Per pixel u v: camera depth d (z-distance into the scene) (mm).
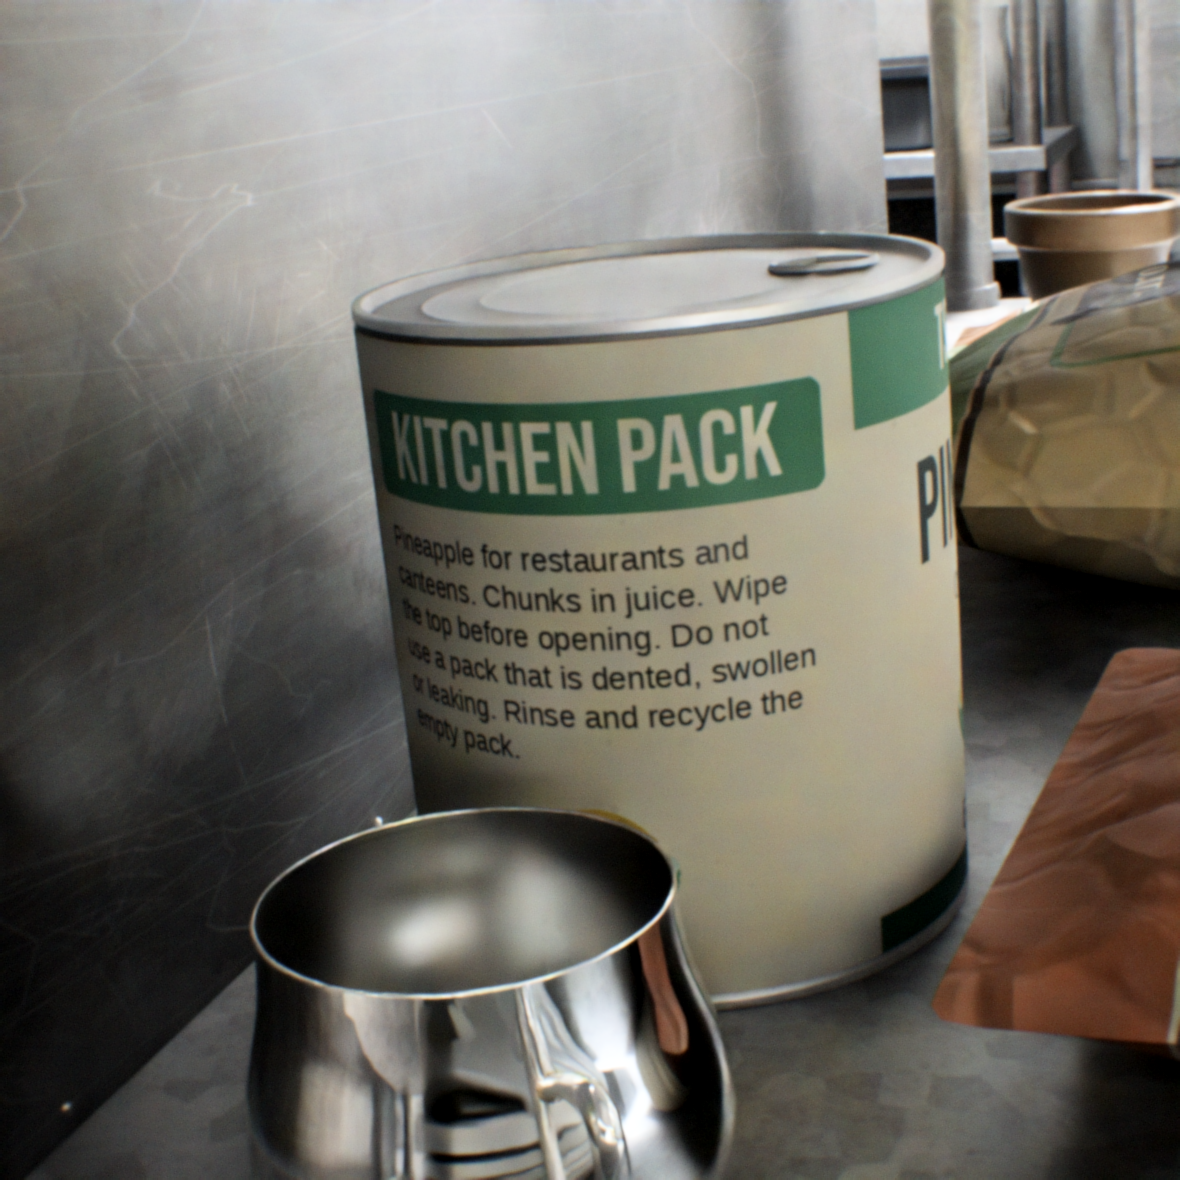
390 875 422
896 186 3317
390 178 736
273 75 652
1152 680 558
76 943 555
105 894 568
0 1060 522
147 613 587
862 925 492
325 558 693
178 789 605
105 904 568
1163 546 705
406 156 748
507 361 446
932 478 486
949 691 508
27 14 526
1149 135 1429
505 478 456
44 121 534
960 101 1427
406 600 498
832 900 485
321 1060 355
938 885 512
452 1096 346
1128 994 390
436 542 477
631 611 456
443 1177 347
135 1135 454
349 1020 349
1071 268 1216
